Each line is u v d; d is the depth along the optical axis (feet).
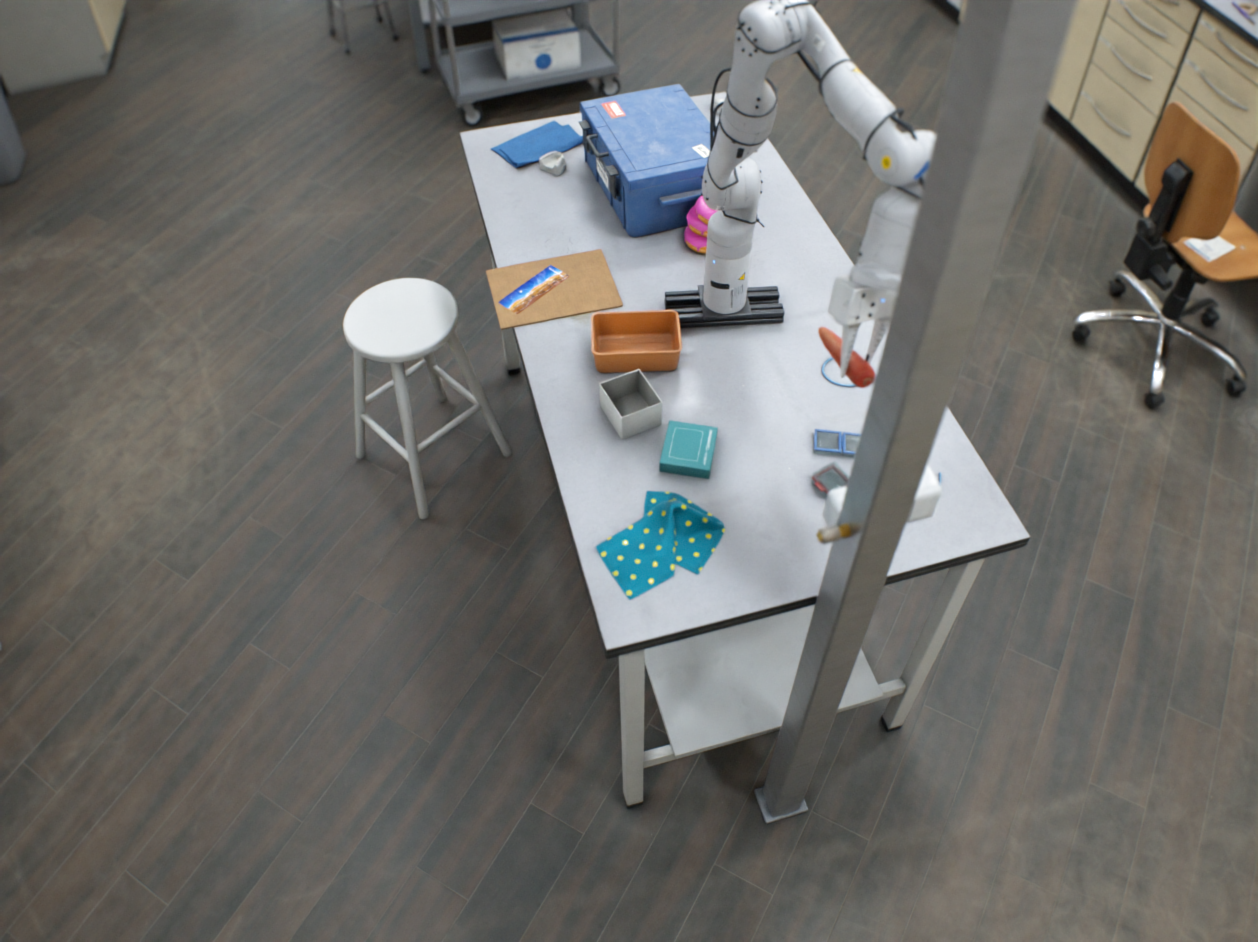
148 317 10.971
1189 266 9.339
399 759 7.531
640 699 5.899
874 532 4.385
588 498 5.697
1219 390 10.164
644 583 5.312
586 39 14.241
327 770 7.461
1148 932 6.571
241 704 7.818
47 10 13.964
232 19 16.136
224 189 12.649
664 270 7.052
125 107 14.233
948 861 6.980
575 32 13.235
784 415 6.121
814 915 6.749
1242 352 10.567
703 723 6.858
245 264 11.577
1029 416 9.902
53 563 8.714
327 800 7.301
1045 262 11.571
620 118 7.426
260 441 9.703
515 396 10.092
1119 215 12.251
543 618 8.376
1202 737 7.558
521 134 8.273
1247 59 9.723
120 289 11.319
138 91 14.553
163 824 7.135
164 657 8.091
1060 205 12.365
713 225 6.124
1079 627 8.268
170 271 11.522
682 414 6.128
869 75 14.542
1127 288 11.274
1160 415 9.916
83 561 8.733
